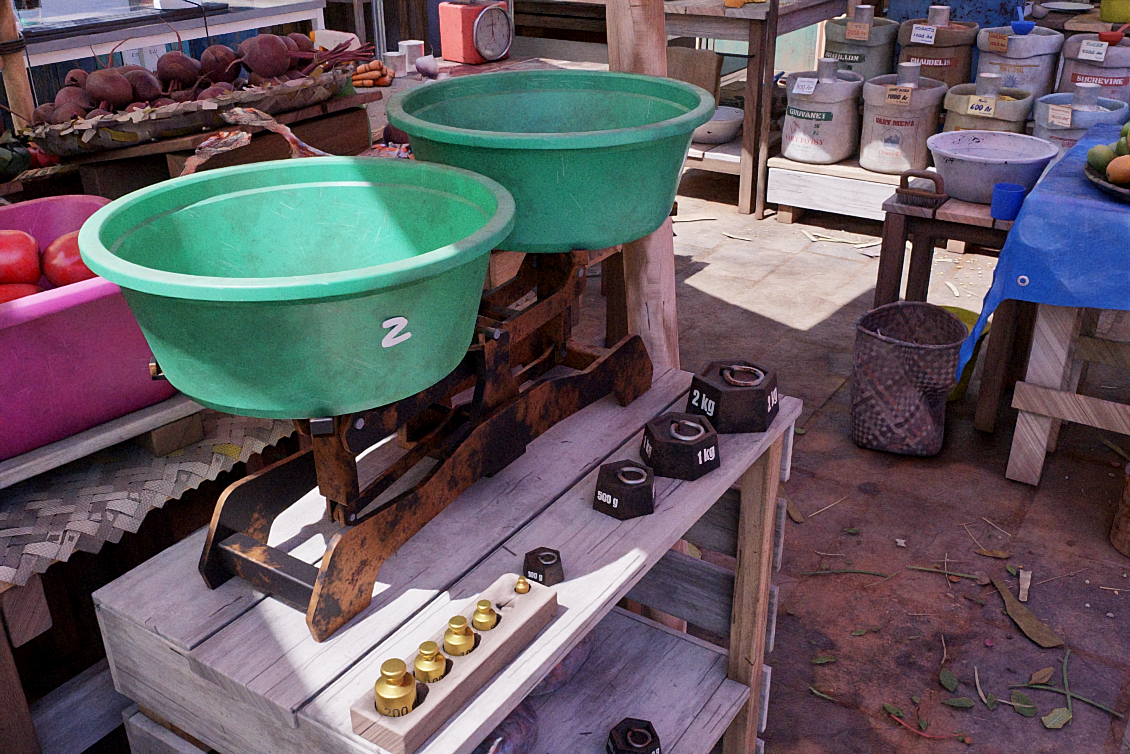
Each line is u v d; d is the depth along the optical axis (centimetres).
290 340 70.4
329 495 90.7
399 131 175.7
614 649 139.5
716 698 131.2
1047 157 249.6
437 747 73.7
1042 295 212.1
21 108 242.6
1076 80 377.0
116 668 91.9
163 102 150.9
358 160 93.2
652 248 127.3
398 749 72.5
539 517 99.0
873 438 256.9
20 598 85.9
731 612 134.9
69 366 89.1
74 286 85.8
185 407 98.0
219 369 72.7
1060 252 208.4
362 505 93.9
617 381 115.2
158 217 85.8
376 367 74.0
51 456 89.8
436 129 92.9
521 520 98.6
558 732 126.5
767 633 133.0
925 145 386.7
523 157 92.3
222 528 88.9
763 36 400.6
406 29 664.9
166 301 70.3
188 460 97.0
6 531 87.2
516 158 92.4
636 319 132.6
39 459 89.2
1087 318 258.6
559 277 110.4
